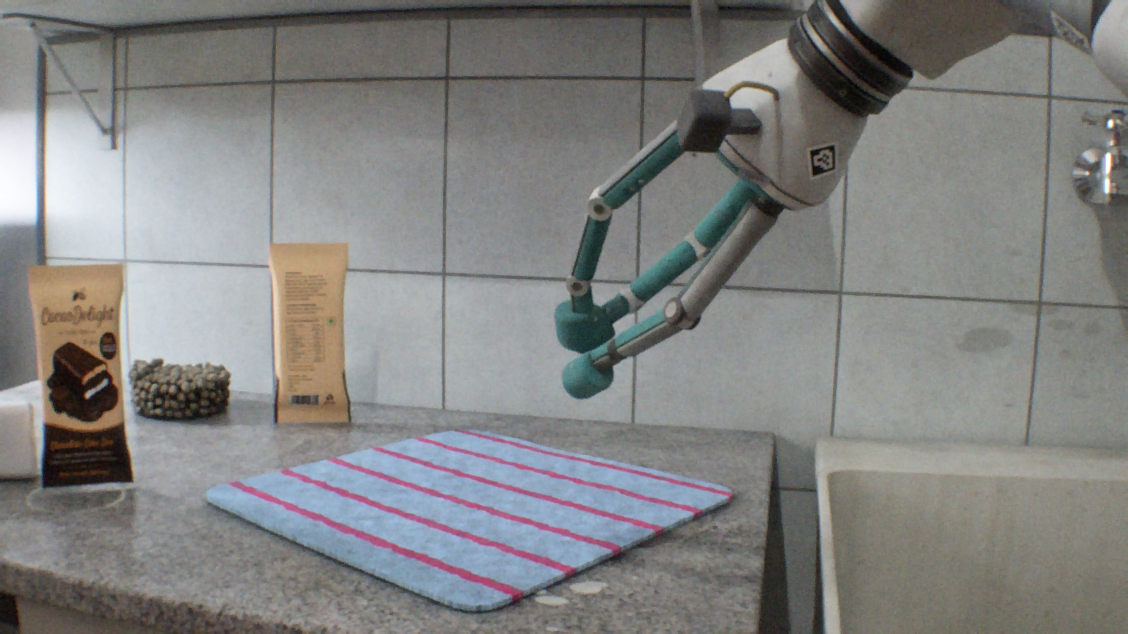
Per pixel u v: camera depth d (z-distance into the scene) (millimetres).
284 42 1078
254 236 1113
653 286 600
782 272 1009
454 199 1063
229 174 1110
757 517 773
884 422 1008
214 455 884
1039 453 943
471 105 1047
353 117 1073
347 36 1063
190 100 1108
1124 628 860
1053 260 955
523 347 1070
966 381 987
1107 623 863
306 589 614
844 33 455
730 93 437
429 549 677
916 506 892
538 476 846
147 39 1110
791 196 490
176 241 1134
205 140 1111
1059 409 972
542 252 1053
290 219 1102
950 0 425
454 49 1043
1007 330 973
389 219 1080
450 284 1076
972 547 884
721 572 665
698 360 1037
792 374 1020
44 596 604
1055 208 948
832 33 458
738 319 1024
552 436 994
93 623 620
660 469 894
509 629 574
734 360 1030
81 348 748
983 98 949
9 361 1216
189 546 669
